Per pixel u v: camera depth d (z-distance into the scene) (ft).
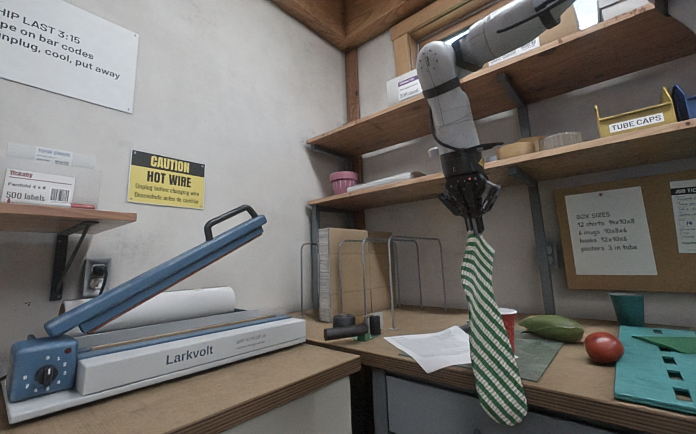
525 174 3.488
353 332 2.801
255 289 4.322
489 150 4.526
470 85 3.656
